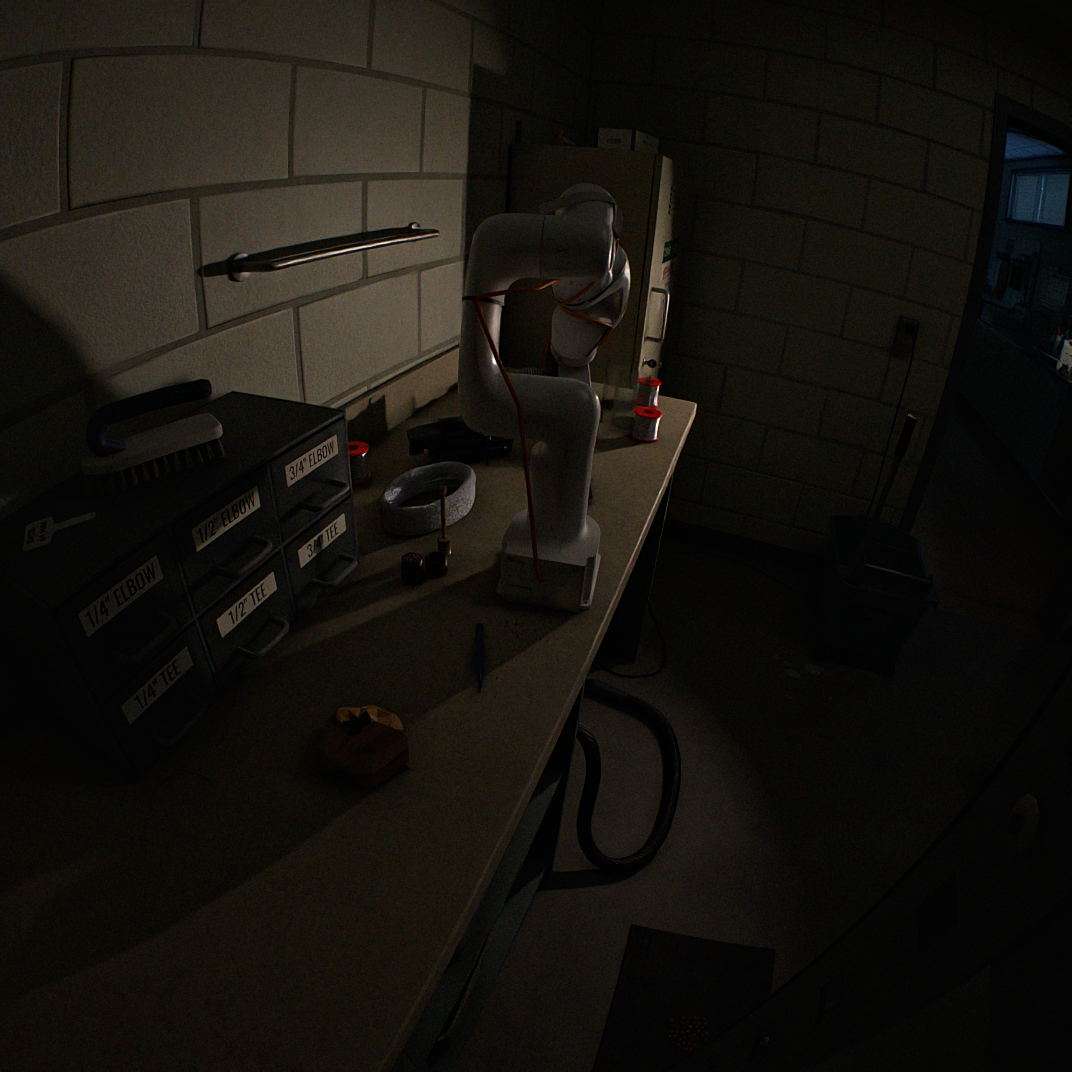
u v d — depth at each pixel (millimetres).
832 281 1929
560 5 1442
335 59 777
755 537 2536
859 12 1366
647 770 1652
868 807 1523
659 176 1366
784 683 1963
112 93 460
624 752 1705
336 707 643
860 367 2037
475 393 715
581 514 801
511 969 1148
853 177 1710
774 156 1782
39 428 542
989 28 1164
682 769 1657
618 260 831
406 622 773
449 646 741
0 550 447
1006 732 1732
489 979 1044
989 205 1535
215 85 595
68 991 310
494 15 1146
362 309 1097
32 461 542
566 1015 1058
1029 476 3699
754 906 1286
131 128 511
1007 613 2338
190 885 438
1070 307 3811
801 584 2459
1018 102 1272
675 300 2058
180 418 717
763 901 1296
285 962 397
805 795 1573
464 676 701
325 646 723
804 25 1476
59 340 536
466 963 770
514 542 806
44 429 549
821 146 1698
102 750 514
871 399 2078
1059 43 1026
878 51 1424
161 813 494
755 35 1562
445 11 978
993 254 5702
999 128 1367
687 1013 1053
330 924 434
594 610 818
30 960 318
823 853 1405
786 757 1694
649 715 1801
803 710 1858
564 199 687
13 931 334
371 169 981
